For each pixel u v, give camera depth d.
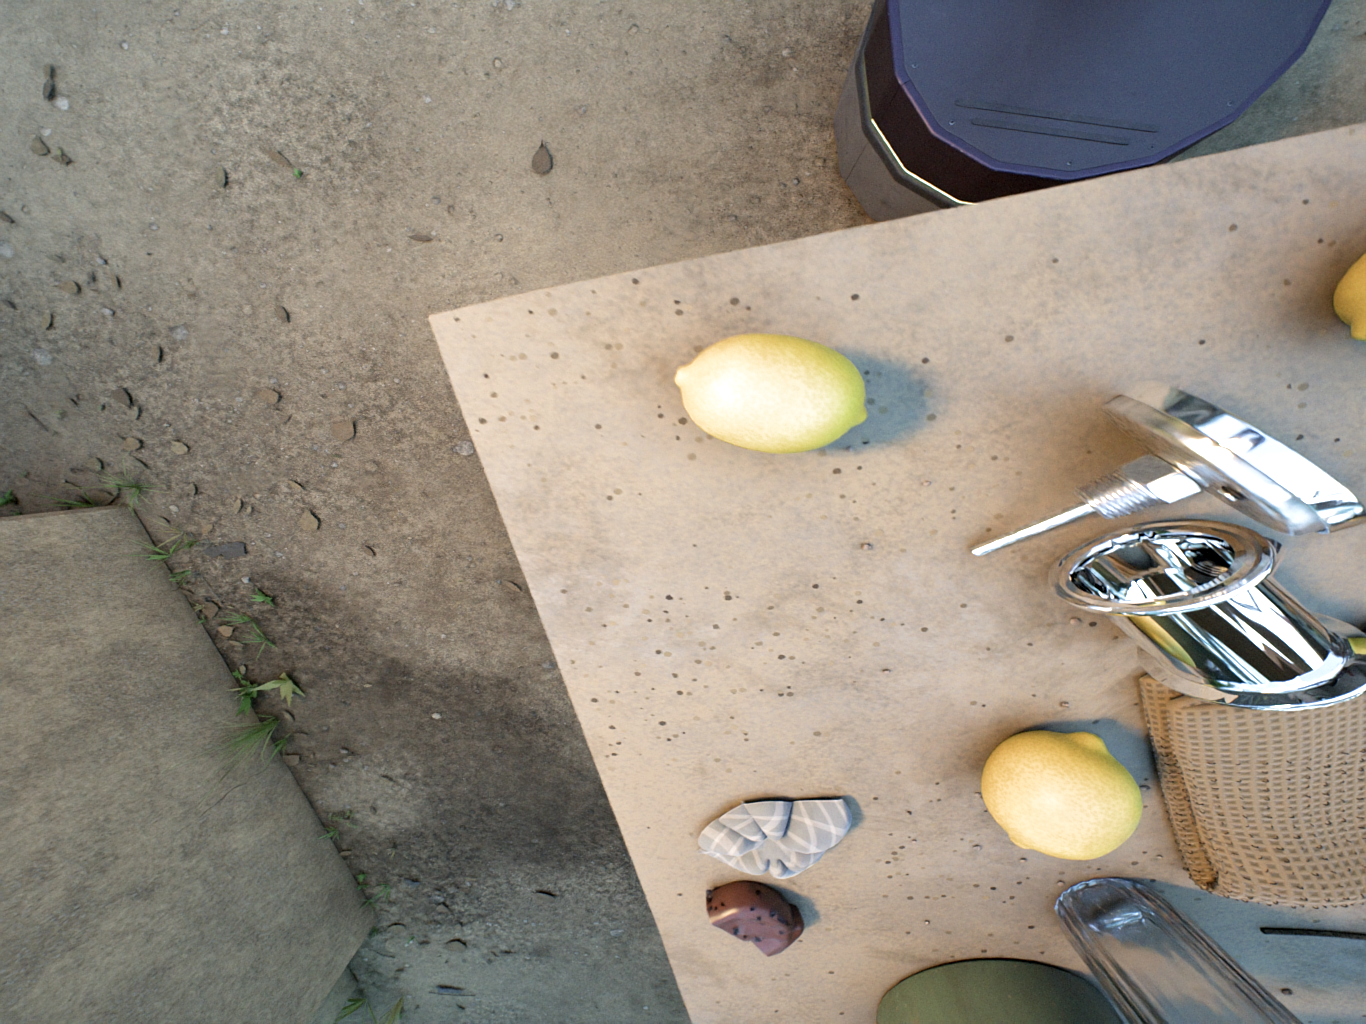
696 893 0.285
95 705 0.971
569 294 0.193
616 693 0.247
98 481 1.107
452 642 1.174
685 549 0.221
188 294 0.962
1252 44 0.557
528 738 1.249
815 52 0.788
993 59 0.576
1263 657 0.159
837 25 0.777
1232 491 0.139
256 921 1.156
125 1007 0.909
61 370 1.034
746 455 0.206
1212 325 0.180
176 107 0.870
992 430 0.196
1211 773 0.216
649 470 0.211
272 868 1.220
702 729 0.249
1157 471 0.159
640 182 0.857
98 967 0.888
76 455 1.089
